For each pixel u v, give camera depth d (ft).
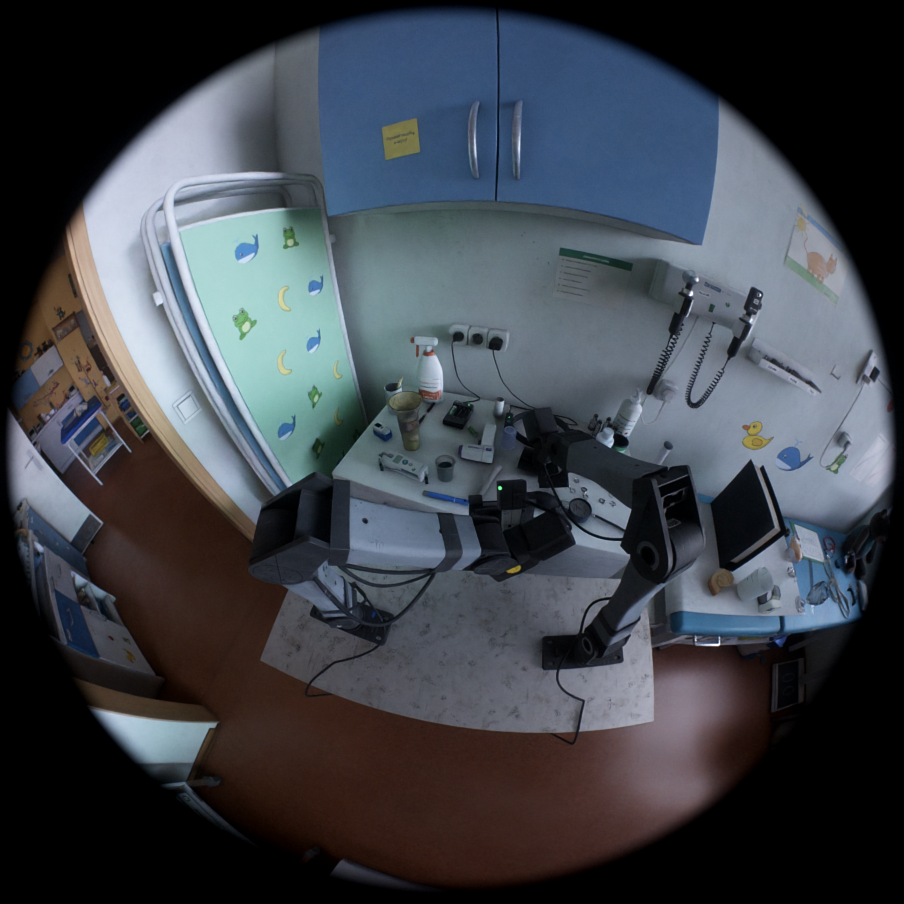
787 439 1.981
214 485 2.543
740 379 1.964
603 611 1.171
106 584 3.209
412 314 2.945
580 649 1.327
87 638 1.241
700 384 2.239
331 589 1.090
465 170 1.118
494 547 1.051
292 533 0.815
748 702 1.887
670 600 2.166
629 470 0.973
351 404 3.669
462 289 2.568
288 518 0.839
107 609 2.603
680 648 3.165
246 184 1.264
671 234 0.986
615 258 1.851
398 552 0.847
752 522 1.887
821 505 2.058
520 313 2.554
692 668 2.838
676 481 0.890
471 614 1.759
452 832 1.473
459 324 2.820
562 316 2.420
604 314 2.242
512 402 3.348
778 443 2.086
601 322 2.307
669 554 0.739
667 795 1.245
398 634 1.650
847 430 1.281
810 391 1.357
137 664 1.983
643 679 1.278
